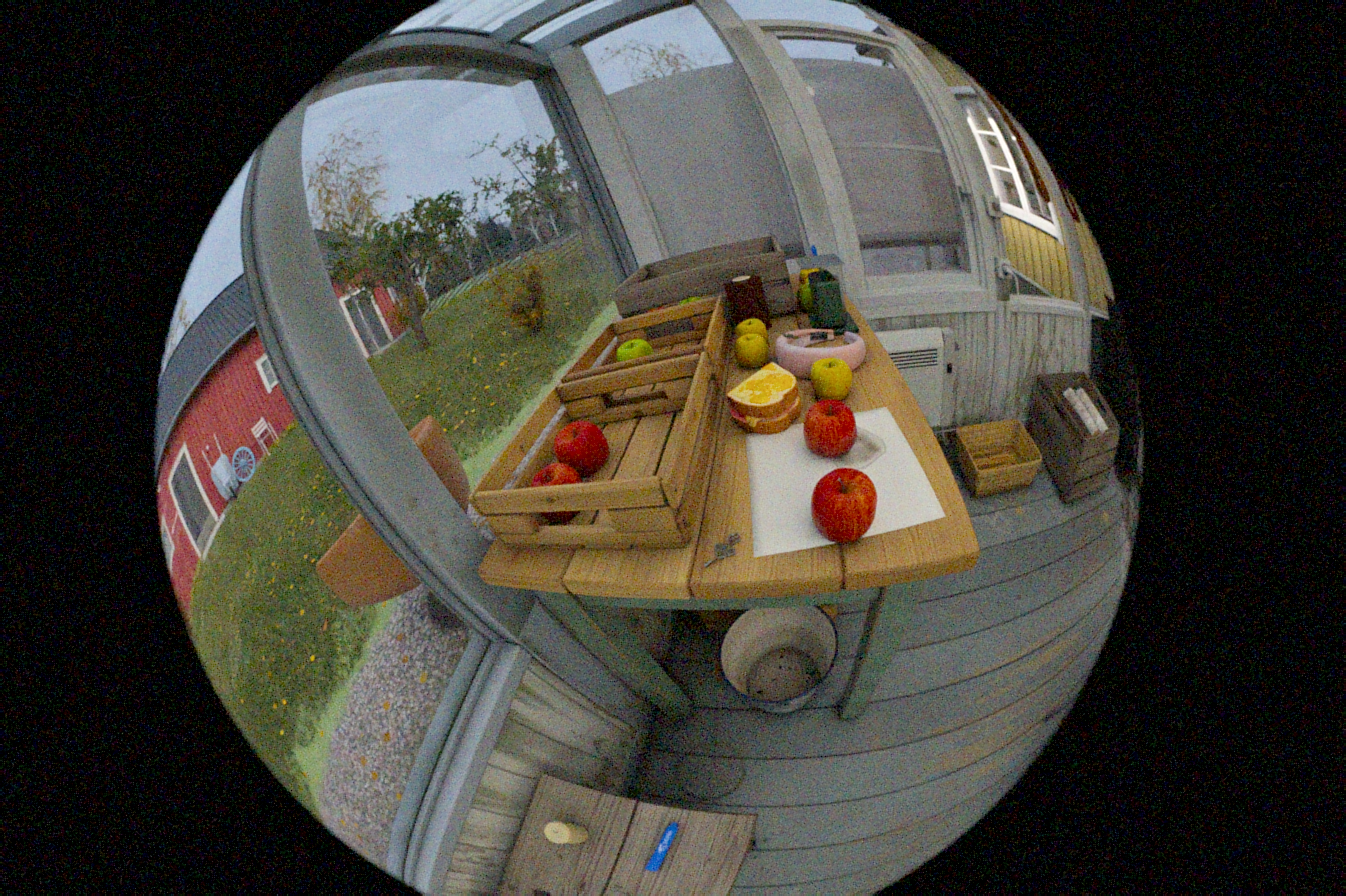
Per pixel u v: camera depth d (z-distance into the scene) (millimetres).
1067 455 700
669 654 1061
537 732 530
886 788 477
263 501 3423
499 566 459
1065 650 358
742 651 870
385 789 698
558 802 411
